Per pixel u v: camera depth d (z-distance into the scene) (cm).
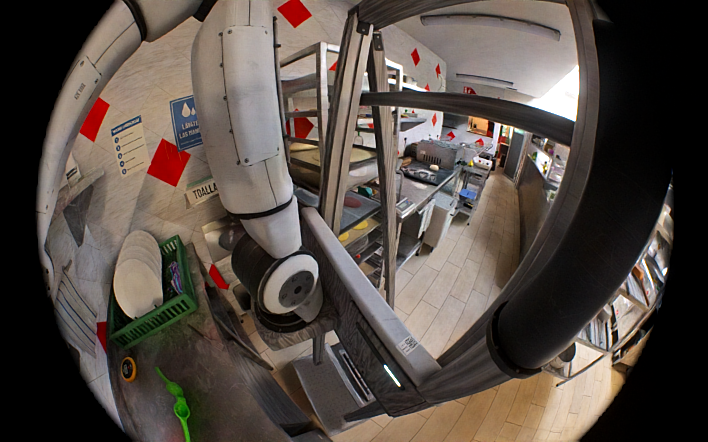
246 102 13.9
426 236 197.9
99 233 36.0
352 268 30.5
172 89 52.0
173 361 31.0
